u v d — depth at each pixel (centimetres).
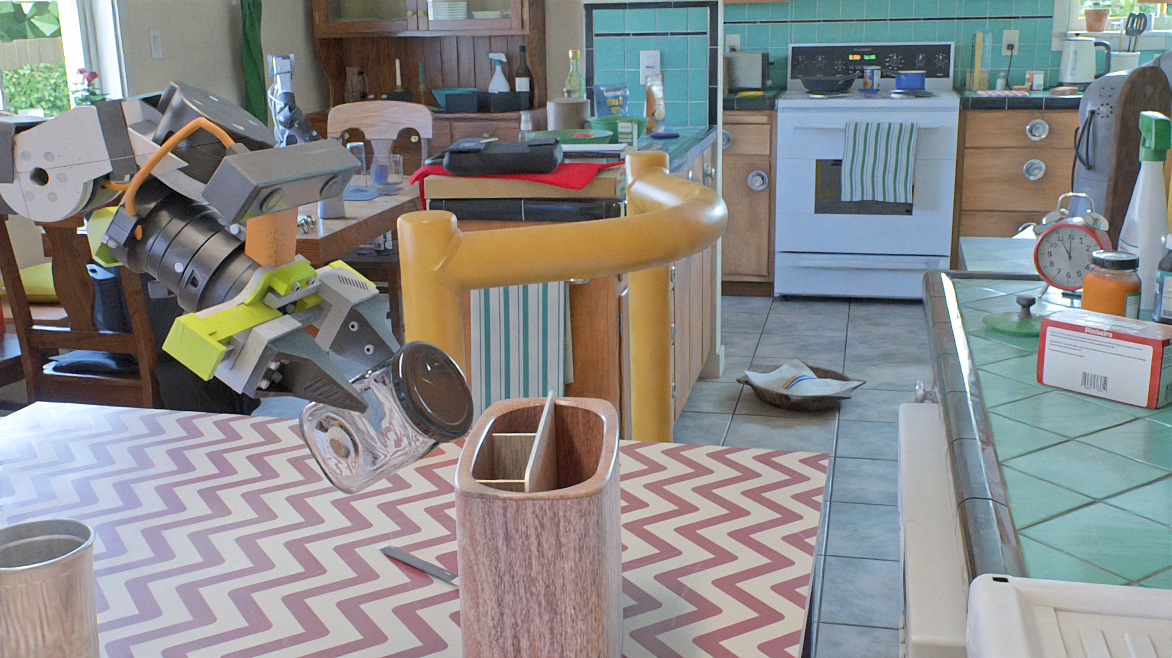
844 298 563.0
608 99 373.3
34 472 126.3
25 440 135.9
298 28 608.7
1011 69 566.9
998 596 87.8
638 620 93.3
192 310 75.2
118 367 308.7
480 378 284.0
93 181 75.5
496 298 278.3
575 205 272.6
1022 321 159.4
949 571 107.0
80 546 82.5
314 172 73.6
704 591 97.7
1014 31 561.9
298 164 72.9
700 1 413.9
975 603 88.5
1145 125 168.0
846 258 542.2
